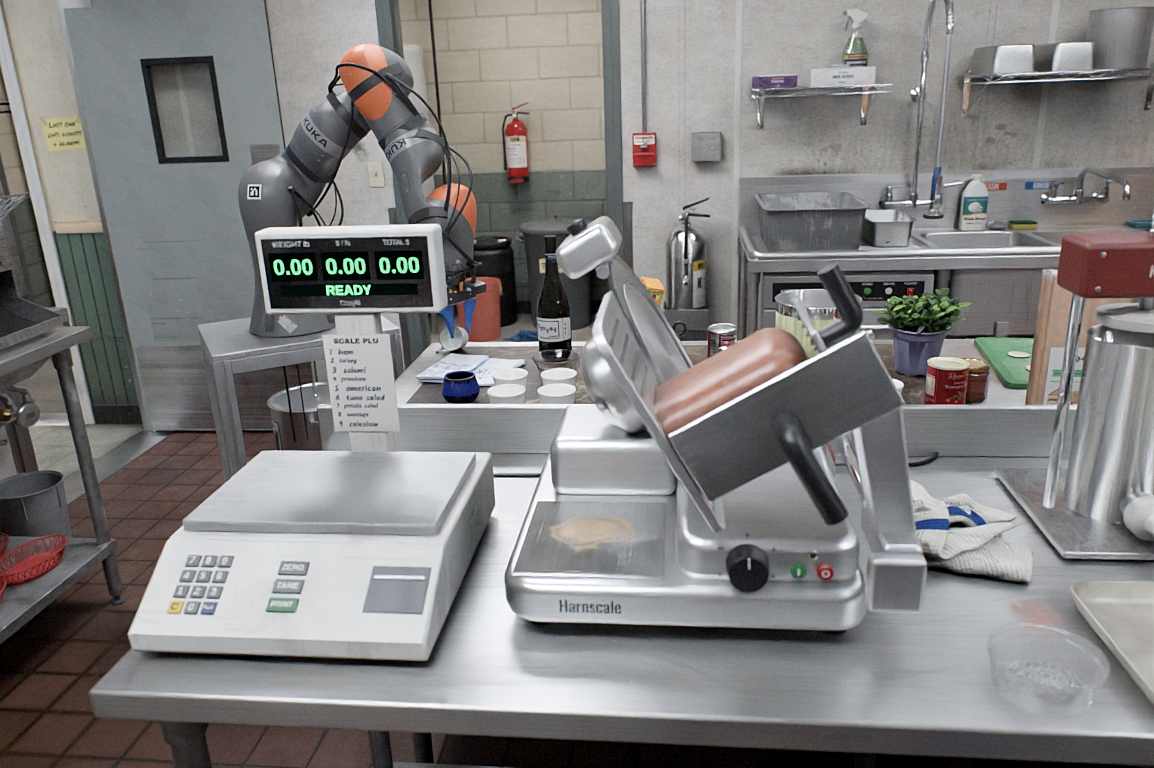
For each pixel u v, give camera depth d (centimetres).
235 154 388.6
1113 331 127.6
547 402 173.2
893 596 97.4
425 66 596.3
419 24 588.2
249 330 239.8
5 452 333.1
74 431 267.9
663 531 114.3
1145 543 119.3
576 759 213.2
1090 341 122.6
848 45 352.7
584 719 93.8
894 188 371.6
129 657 106.0
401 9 586.5
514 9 578.8
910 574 96.3
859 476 120.6
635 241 394.7
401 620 102.0
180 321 416.1
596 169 605.9
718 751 214.0
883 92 340.8
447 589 109.3
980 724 89.6
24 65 399.3
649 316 126.3
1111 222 366.6
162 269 408.7
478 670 101.0
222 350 223.7
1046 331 163.2
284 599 104.7
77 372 444.7
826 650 102.1
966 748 89.9
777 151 376.0
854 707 92.7
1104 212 365.7
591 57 583.1
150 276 410.3
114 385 446.2
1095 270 115.1
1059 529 123.8
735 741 92.6
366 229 122.9
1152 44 348.1
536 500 125.3
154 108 385.3
